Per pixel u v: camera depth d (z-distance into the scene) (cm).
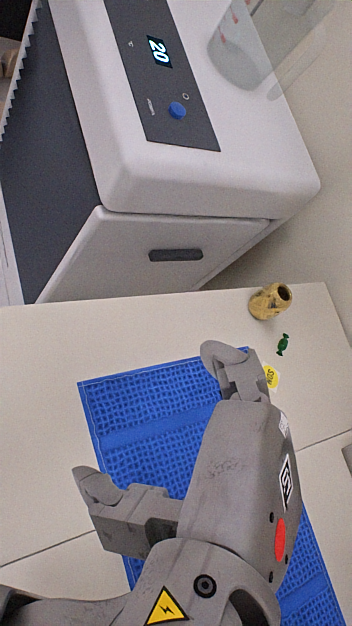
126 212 58.5
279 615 17.0
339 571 55.7
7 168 91.7
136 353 52.5
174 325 56.8
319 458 61.0
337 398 67.3
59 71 63.2
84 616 16.1
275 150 63.8
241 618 18.9
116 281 78.1
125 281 79.3
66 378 47.1
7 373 44.2
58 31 61.5
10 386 43.9
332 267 76.4
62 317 49.4
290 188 63.9
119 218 57.9
